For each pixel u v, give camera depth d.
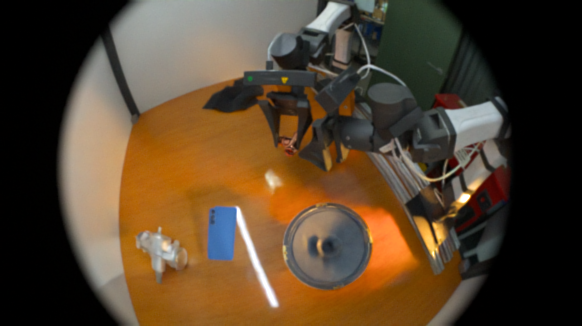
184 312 0.307
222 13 0.559
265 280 0.390
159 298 0.314
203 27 0.580
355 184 0.548
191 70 0.736
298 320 0.329
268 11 0.632
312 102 0.768
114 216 0.406
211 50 0.701
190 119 0.700
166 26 0.474
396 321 0.292
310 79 0.272
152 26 0.428
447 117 0.200
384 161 0.563
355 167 0.583
